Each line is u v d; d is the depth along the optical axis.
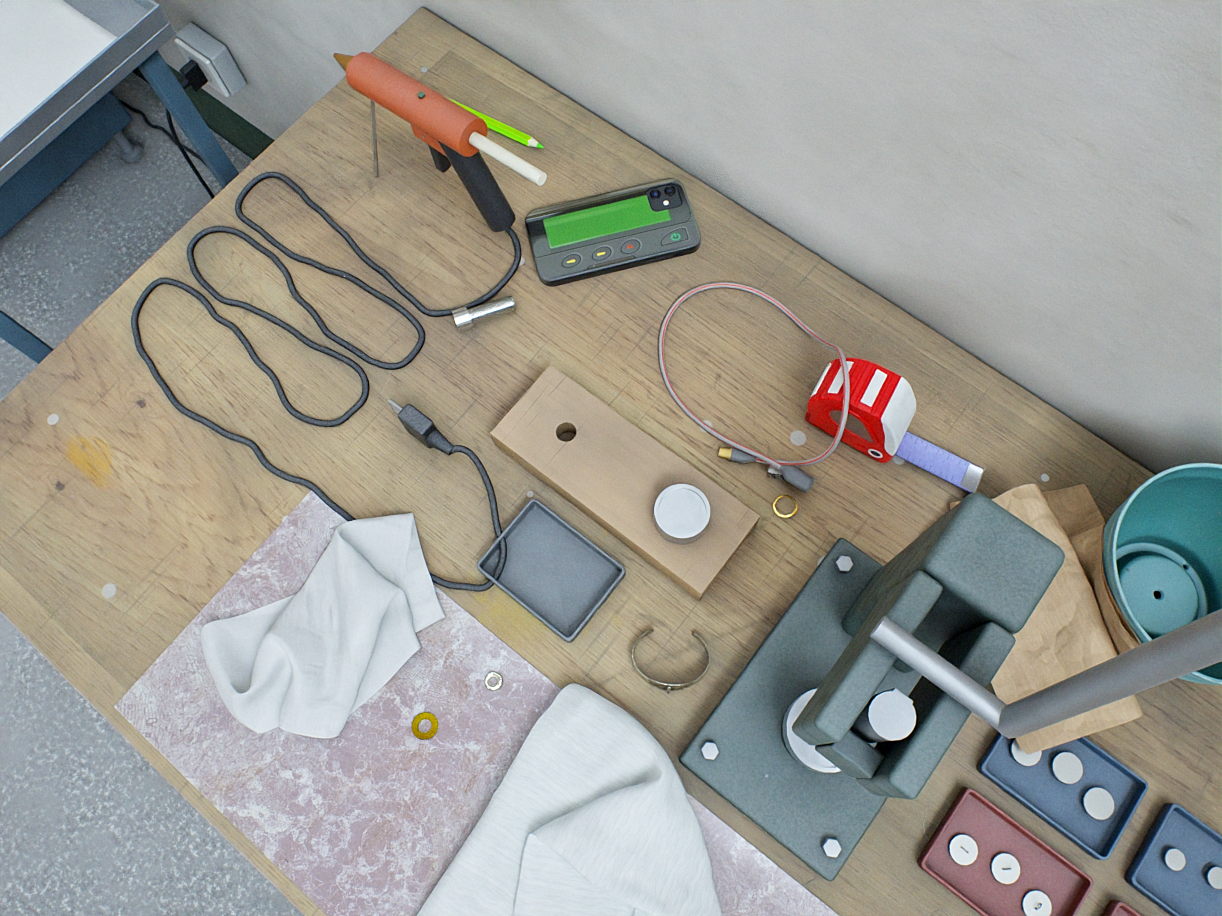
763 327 0.828
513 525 0.758
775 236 0.859
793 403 0.802
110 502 0.785
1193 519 0.720
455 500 0.779
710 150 0.837
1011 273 0.702
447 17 0.954
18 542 0.774
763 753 0.684
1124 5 0.478
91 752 1.556
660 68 0.788
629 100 0.858
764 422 0.797
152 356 0.831
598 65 0.846
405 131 0.909
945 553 0.502
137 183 1.952
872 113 0.666
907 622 0.490
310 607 0.738
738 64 0.719
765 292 0.840
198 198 1.935
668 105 0.824
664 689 0.719
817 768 0.635
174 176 1.956
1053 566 0.499
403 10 1.004
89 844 1.506
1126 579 0.727
